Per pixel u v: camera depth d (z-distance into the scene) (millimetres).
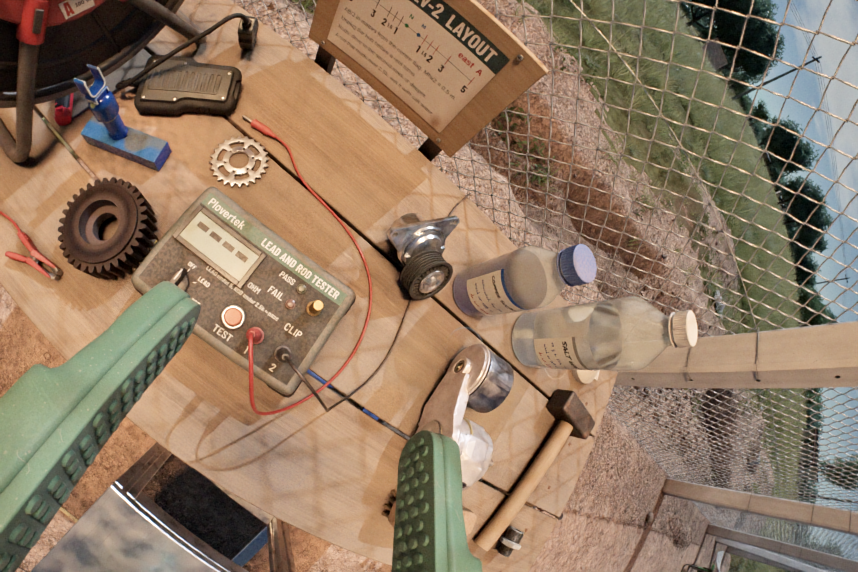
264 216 335
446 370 404
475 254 455
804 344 429
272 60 363
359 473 333
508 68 277
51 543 433
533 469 418
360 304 369
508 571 394
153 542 289
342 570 810
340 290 306
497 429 425
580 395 515
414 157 438
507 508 387
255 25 300
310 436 318
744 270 3723
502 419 431
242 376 299
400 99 384
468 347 392
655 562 1665
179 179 295
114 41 202
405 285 373
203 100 295
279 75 365
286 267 286
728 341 619
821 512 791
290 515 289
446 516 63
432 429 332
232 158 326
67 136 230
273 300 276
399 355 380
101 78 177
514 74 279
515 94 298
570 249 279
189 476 688
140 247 242
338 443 330
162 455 466
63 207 227
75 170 235
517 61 265
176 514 642
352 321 362
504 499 412
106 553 250
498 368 351
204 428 271
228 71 301
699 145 3592
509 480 421
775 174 36627
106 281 246
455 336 418
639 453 1614
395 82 364
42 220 213
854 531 615
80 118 238
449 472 74
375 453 346
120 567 254
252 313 266
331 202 373
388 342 377
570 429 447
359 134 405
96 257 212
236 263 264
